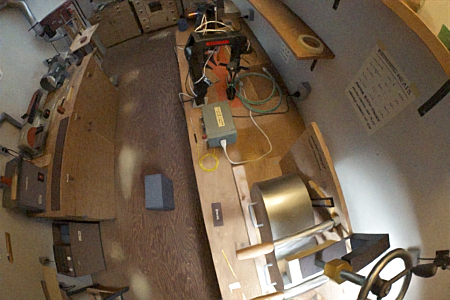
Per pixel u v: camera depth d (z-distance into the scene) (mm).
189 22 2981
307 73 825
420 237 238
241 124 1008
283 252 484
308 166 563
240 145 960
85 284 1226
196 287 1369
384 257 125
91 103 1554
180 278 1411
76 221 1513
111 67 2647
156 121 2099
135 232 1608
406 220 320
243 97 1036
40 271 740
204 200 861
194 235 1580
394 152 387
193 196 1730
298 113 1014
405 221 324
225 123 887
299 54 568
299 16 689
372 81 422
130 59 2663
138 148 1976
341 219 392
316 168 510
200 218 1642
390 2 123
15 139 897
